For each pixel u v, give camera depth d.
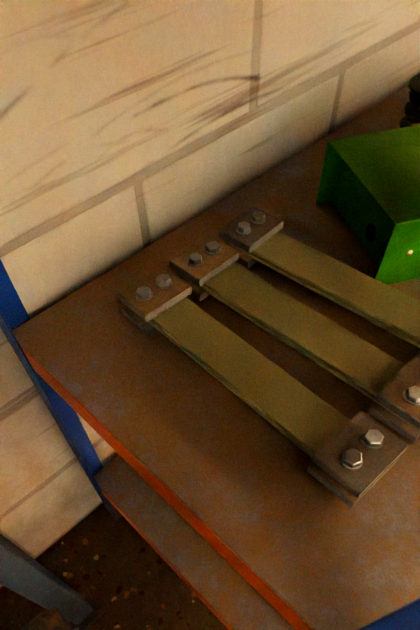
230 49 0.517
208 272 0.506
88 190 0.500
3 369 0.570
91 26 0.402
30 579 0.603
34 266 0.510
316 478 0.400
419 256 0.511
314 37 0.596
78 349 0.504
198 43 0.485
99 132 0.467
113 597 0.890
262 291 0.500
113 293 0.550
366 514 0.390
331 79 0.672
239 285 0.507
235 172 0.648
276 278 0.552
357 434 0.388
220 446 0.431
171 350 0.498
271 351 0.491
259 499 0.401
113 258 0.585
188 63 0.491
